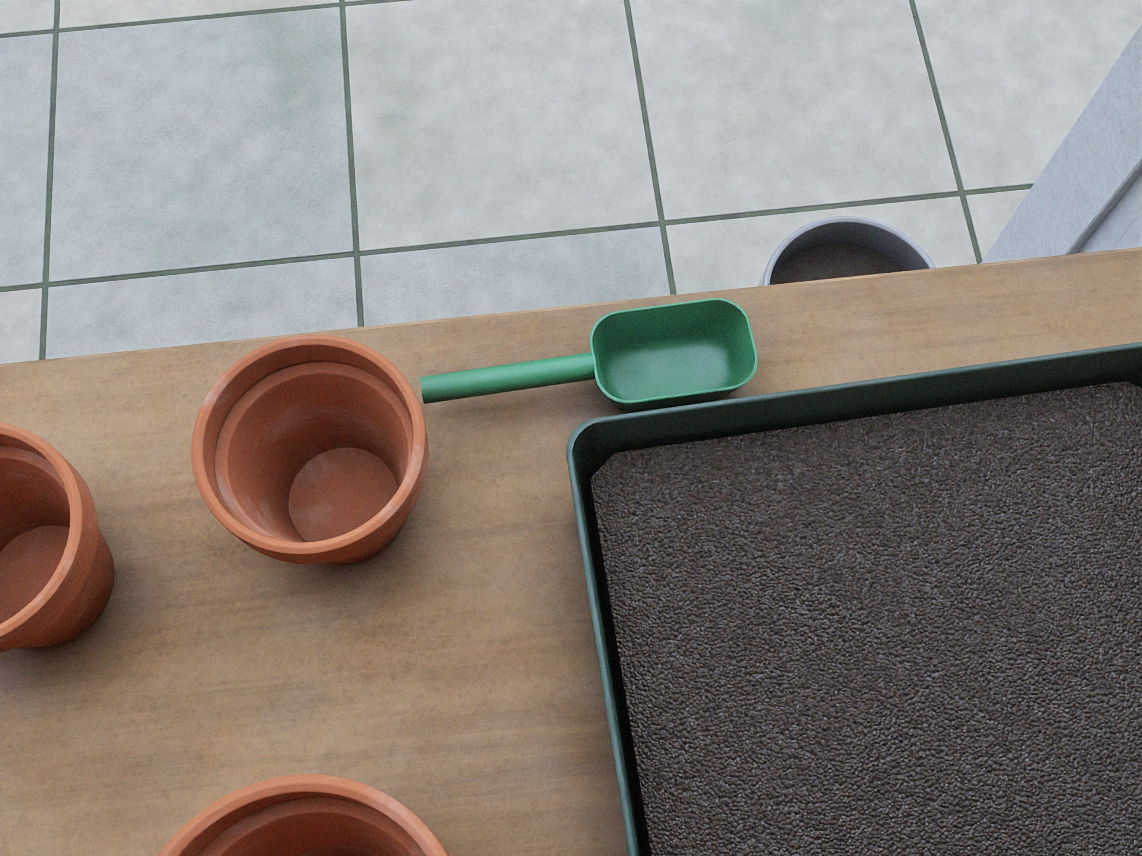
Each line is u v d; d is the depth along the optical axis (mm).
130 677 701
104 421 757
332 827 597
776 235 1756
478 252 1746
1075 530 664
